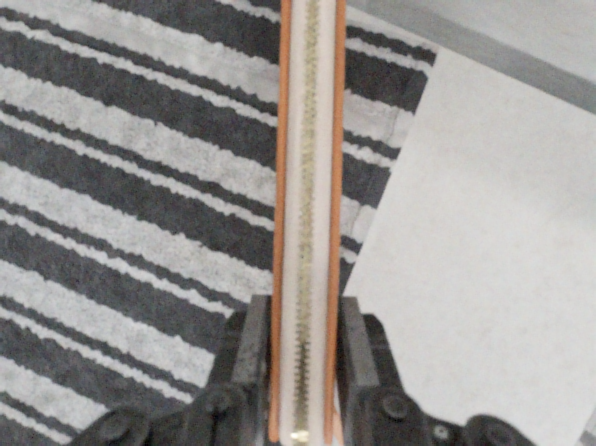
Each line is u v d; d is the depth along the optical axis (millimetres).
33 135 189
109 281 184
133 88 184
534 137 169
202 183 180
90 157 186
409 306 173
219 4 180
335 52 92
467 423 66
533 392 167
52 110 188
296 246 88
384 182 171
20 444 188
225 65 179
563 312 167
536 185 168
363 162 172
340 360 94
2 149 191
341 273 173
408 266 174
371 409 69
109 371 183
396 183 175
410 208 174
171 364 180
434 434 69
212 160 179
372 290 175
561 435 166
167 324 181
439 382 172
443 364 172
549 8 161
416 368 173
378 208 175
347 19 174
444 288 172
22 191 189
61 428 185
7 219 190
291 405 89
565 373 166
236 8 179
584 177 166
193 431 64
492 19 184
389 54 172
